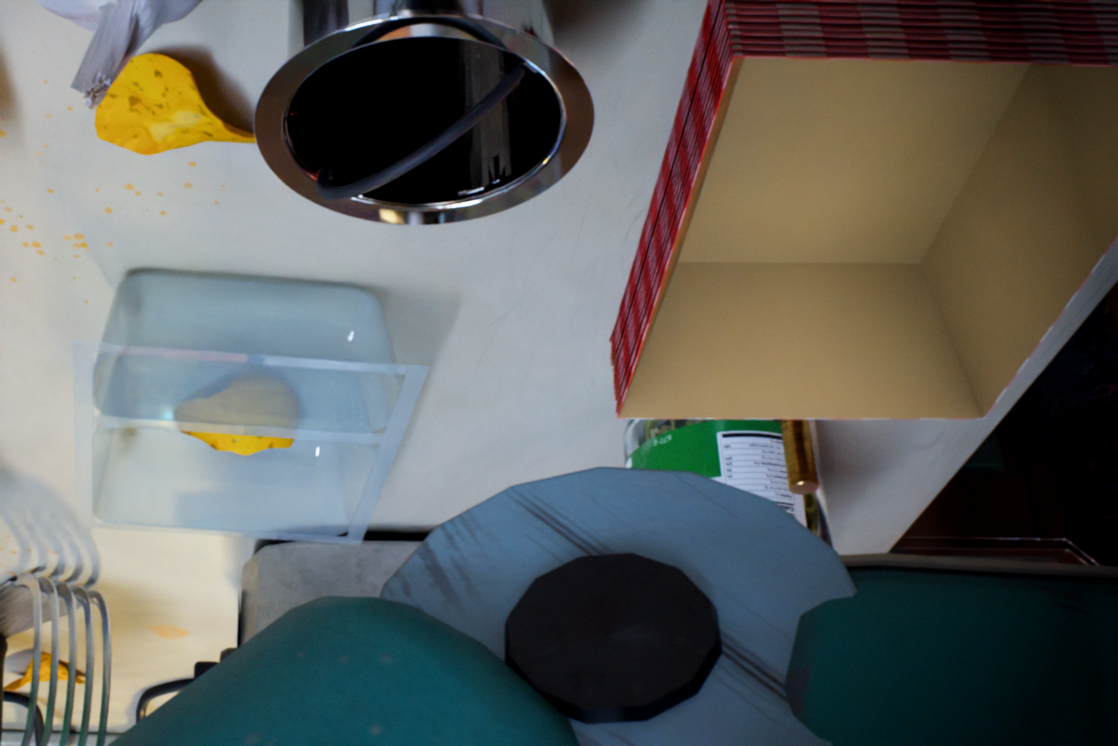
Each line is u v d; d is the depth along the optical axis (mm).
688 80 412
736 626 51
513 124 429
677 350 525
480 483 753
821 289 526
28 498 777
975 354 512
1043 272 461
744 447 641
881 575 52
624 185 540
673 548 54
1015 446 948
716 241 516
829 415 522
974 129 460
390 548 786
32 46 481
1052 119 432
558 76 381
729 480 636
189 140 511
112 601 901
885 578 52
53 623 836
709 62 389
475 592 54
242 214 559
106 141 523
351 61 449
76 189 547
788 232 511
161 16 401
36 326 630
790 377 524
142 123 507
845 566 54
